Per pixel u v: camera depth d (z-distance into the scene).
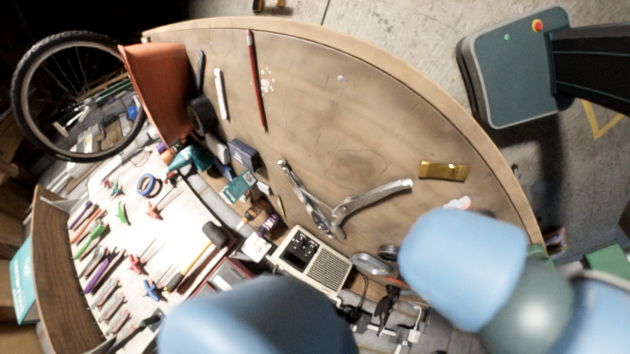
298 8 0.588
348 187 0.228
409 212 0.186
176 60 0.193
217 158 0.480
